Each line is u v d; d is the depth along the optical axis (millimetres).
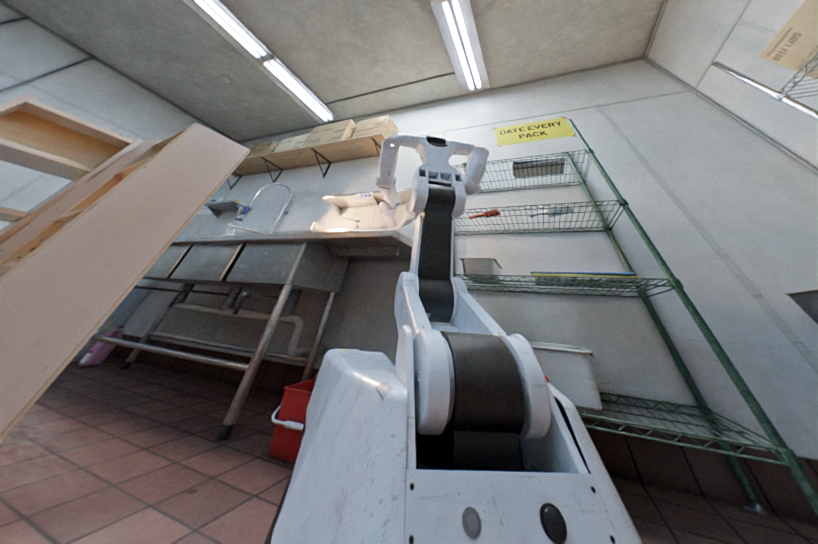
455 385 397
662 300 1161
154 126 3323
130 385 1343
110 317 2233
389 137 1290
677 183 1515
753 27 1459
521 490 318
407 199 2031
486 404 384
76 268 623
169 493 632
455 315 735
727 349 996
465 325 666
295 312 1701
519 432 385
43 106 900
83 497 599
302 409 878
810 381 886
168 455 782
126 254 700
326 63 2802
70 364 1622
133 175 767
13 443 778
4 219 847
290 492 394
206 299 2031
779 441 609
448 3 2137
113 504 586
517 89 2785
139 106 3230
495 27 2327
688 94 1976
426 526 283
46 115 936
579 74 2621
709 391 938
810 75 913
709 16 1709
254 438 921
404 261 1717
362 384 444
